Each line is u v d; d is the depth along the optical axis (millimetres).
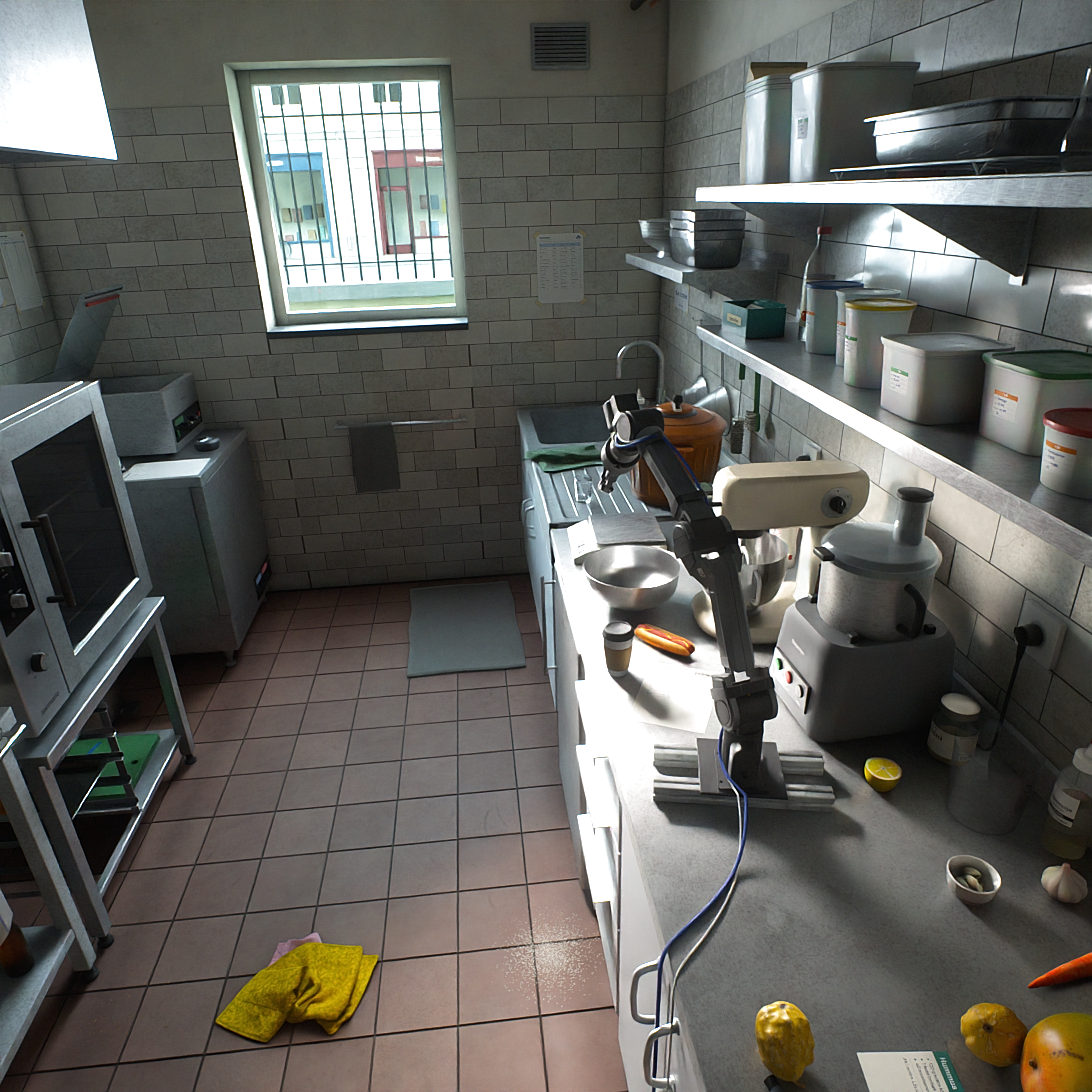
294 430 3617
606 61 3138
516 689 3101
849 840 1177
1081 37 1069
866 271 1706
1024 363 1012
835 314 1602
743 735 1224
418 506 3839
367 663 3306
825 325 1619
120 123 3036
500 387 3639
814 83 1371
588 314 3544
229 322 3389
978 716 1289
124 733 2690
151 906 2177
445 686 3134
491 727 2883
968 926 1031
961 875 1092
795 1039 843
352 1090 1707
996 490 911
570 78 3150
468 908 2147
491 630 3512
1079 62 1077
